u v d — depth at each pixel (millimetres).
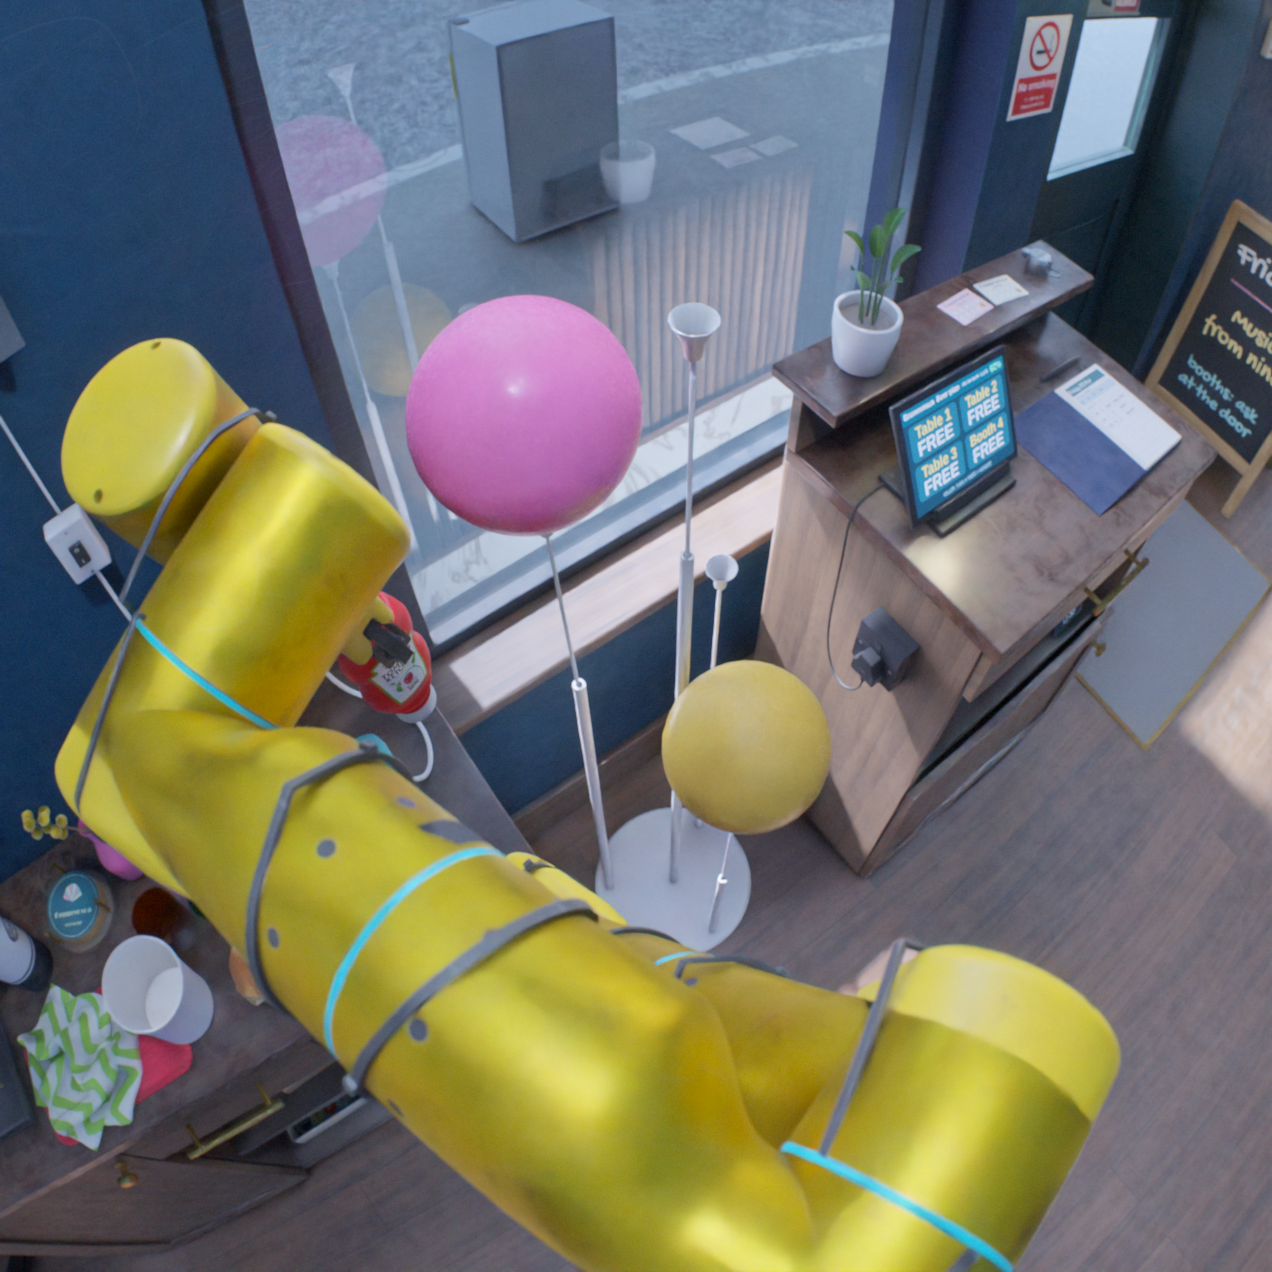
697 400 1523
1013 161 1333
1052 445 1276
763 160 1198
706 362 1464
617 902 1903
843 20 1065
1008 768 2059
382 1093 271
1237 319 2199
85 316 639
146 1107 853
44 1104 832
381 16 725
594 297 1209
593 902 577
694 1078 256
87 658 890
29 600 784
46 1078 839
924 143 1325
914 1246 217
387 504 408
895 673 1270
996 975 269
